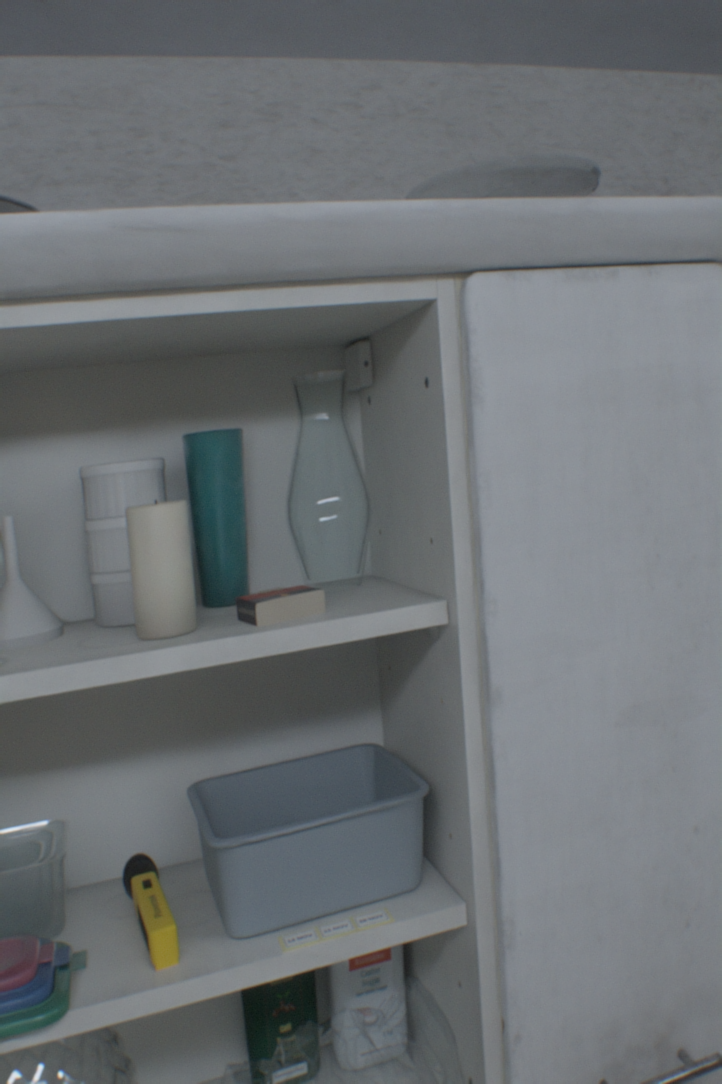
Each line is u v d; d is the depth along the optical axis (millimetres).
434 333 791
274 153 1014
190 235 663
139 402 957
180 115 979
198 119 985
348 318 832
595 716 825
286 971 785
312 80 1023
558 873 821
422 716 917
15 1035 715
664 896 861
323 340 967
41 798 945
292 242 694
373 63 1045
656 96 1168
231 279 702
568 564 808
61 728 948
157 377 962
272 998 973
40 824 946
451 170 1082
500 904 811
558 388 796
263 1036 973
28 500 926
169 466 970
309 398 1016
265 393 1000
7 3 818
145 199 972
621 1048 854
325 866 831
